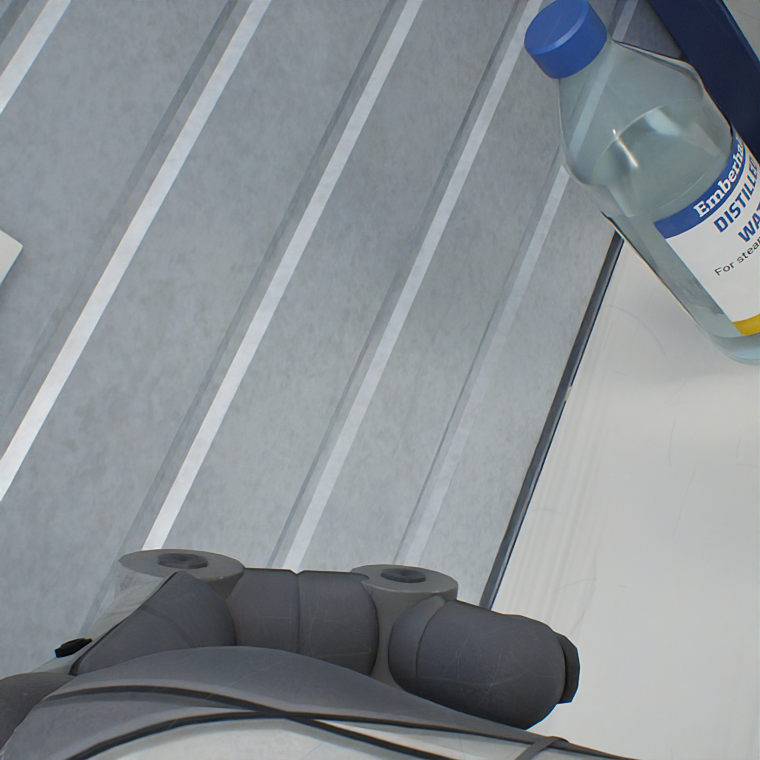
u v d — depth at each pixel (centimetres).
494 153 69.8
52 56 48.8
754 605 58.1
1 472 47.8
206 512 55.0
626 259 78.0
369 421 62.7
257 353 57.0
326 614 13.7
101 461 50.9
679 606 60.9
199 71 54.8
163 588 12.3
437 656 13.2
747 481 62.2
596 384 73.6
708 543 61.8
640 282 75.9
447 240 66.9
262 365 57.3
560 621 65.6
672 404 68.6
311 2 59.1
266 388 57.5
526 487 73.4
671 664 59.4
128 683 8.1
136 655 10.2
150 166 52.9
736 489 62.4
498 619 13.2
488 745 6.9
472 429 68.9
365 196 62.1
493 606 69.6
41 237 48.6
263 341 57.3
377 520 63.3
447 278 67.0
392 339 64.0
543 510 71.0
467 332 68.4
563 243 75.0
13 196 47.7
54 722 8.0
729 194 55.5
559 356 74.9
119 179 51.2
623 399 71.4
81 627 50.3
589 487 69.5
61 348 49.9
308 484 60.2
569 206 75.4
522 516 73.0
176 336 53.6
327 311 60.3
